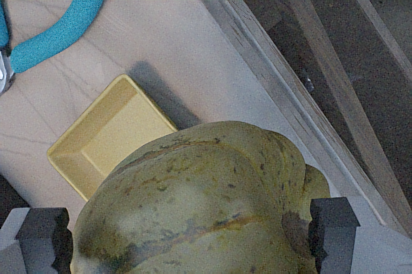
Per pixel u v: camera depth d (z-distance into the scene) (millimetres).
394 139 953
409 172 970
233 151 145
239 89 265
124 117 292
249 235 129
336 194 270
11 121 333
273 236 132
